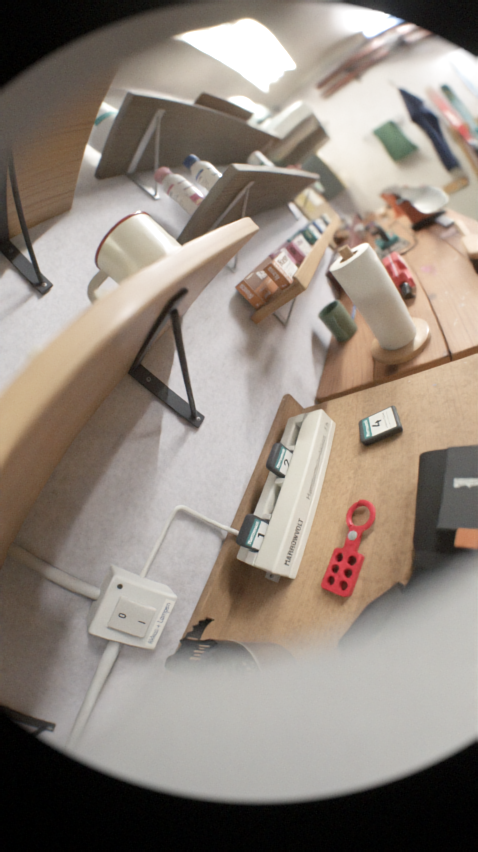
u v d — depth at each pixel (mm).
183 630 226
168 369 330
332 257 971
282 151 781
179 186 314
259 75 647
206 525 304
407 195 639
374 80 686
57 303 233
